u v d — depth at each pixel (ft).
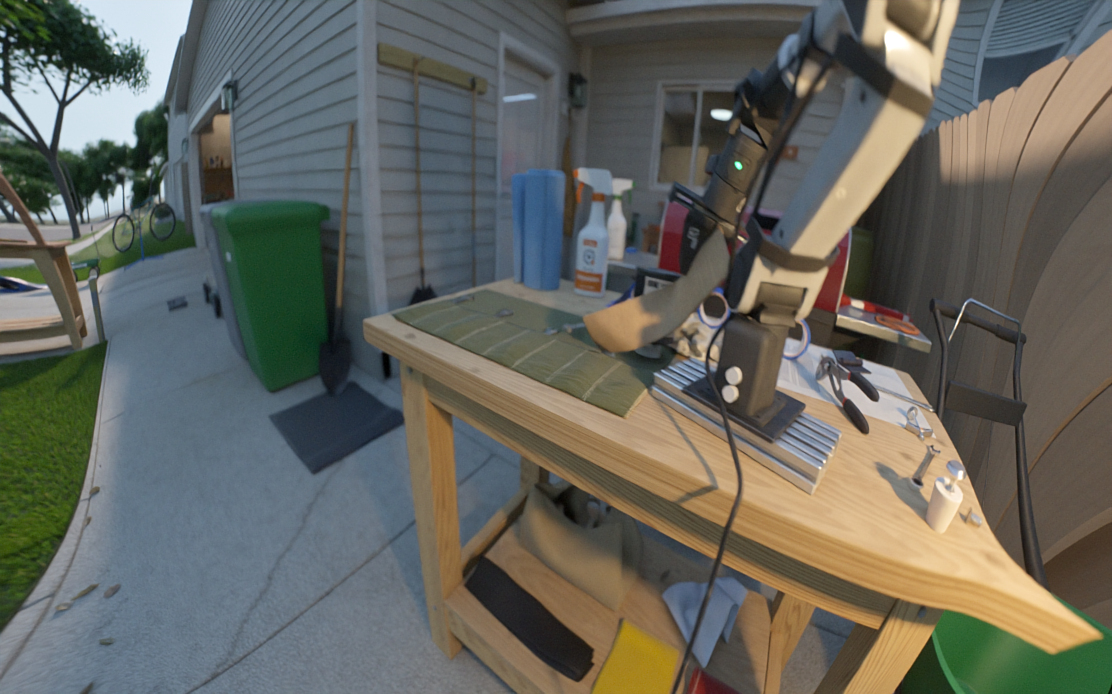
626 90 11.743
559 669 2.449
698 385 1.543
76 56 33.249
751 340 1.274
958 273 4.572
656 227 10.316
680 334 2.331
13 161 128.293
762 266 1.196
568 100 11.930
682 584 3.104
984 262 3.497
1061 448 1.873
